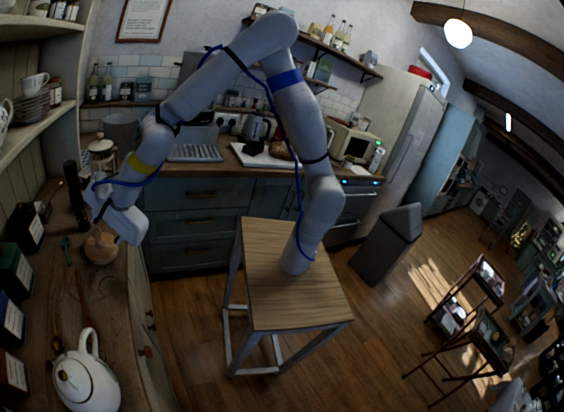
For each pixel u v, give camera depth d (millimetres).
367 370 1149
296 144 483
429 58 2017
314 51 1456
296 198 1430
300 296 626
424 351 1311
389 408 867
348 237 2095
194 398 772
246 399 858
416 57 1865
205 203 1133
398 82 1551
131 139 857
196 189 1056
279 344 1233
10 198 284
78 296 331
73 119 522
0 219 223
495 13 581
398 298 1827
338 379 1072
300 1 1125
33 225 320
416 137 1673
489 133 4913
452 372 1086
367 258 1893
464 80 2568
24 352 120
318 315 582
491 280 1218
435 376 1075
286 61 415
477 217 5762
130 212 426
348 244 2283
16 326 133
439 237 3247
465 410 679
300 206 575
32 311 213
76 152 599
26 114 241
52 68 347
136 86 1010
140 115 1122
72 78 431
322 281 700
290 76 411
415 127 1579
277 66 414
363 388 1019
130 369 269
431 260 2552
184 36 1016
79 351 188
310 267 741
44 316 230
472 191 5426
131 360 287
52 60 328
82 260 410
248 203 1271
